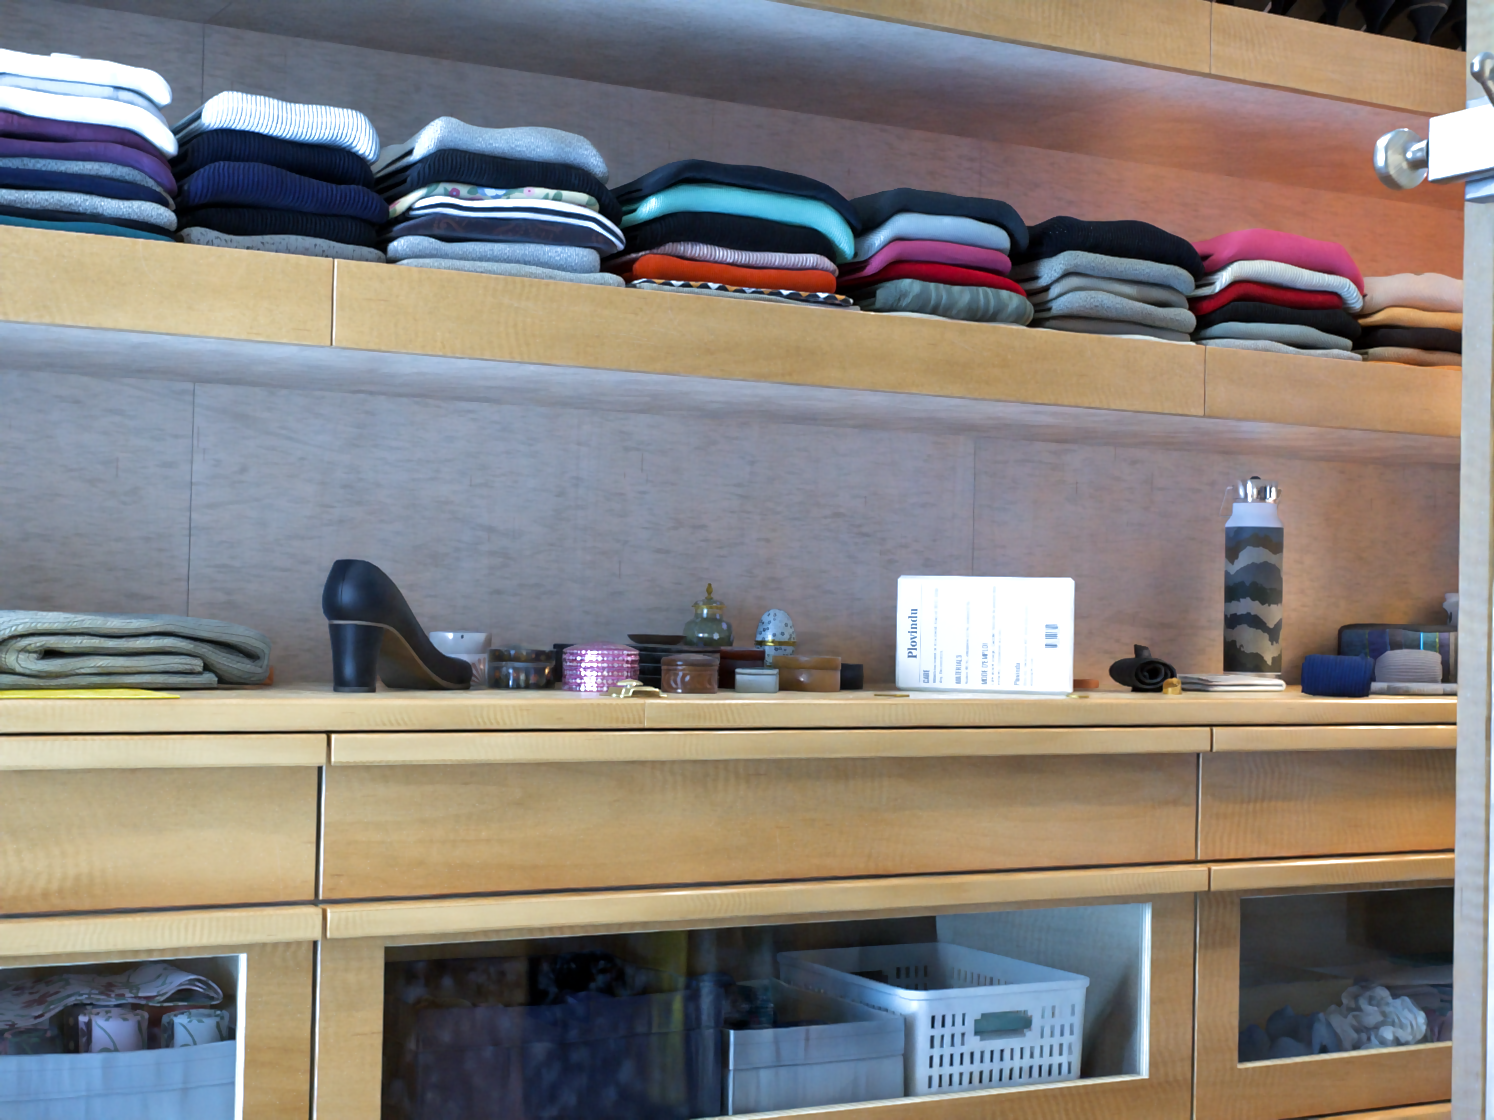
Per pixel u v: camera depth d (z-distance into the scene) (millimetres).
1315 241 2650
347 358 2133
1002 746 2348
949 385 2346
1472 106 881
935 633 2554
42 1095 1914
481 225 2130
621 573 2648
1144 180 3039
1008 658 2530
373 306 2038
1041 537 2949
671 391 2385
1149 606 3036
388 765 2040
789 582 2760
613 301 2156
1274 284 2645
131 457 2367
